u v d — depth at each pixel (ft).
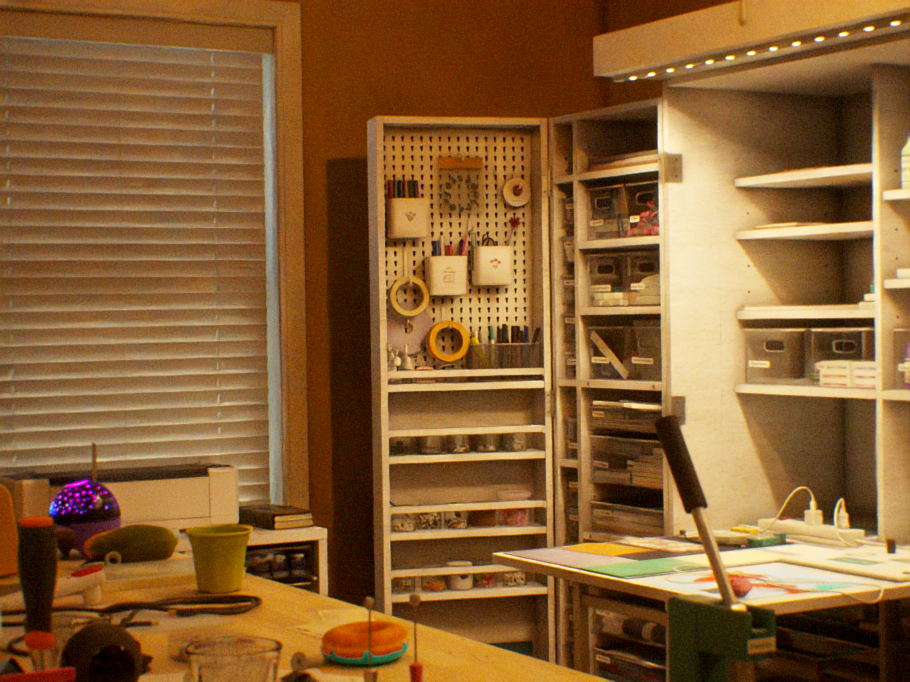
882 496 12.554
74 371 14.958
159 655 6.567
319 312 15.957
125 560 8.910
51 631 4.806
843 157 14.488
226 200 15.644
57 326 14.889
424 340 15.069
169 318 15.389
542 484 15.180
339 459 16.067
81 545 9.172
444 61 16.609
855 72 12.972
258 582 8.332
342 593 16.088
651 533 14.080
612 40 13.147
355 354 16.145
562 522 15.062
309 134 15.898
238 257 15.726
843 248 14.512
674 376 13.653
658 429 5.283
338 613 7.409
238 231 15.698
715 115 13.847
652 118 14.671
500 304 15.276
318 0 15.938
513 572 15.399
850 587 10.761
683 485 5.190
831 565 11.423
